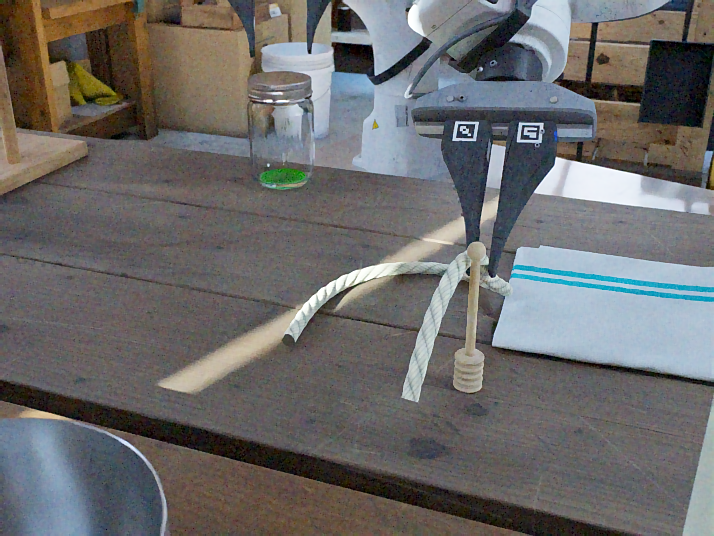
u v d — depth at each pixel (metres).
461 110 0.642
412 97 0.682
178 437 0.549
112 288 0.717
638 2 0.665
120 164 1.018
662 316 0.667
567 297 0.696
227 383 0.585
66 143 1.032
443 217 0.867
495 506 0.480
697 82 1.718
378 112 1.430
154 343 0.634
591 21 0.706
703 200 1.350
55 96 3.149
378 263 0.765
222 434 0.534
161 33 3.514
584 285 0.716
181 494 0.437
